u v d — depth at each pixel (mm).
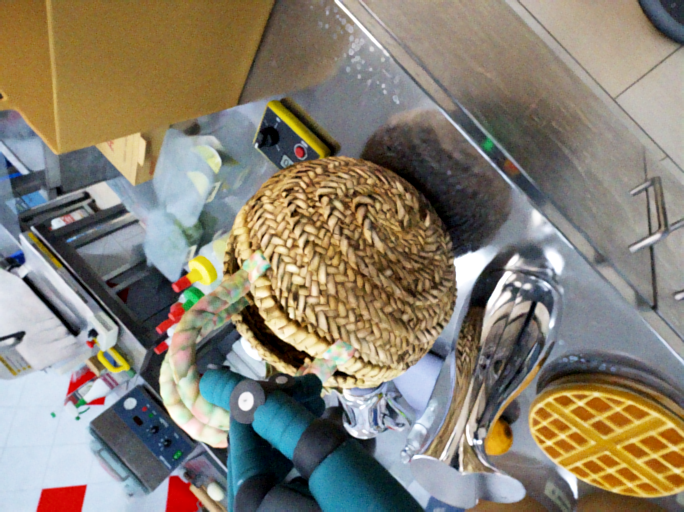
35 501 1914
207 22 398
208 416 243
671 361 408
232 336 2853
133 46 355
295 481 202
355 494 122
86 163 825
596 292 415
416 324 333
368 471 129
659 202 515
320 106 487
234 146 611
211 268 535
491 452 556
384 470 133
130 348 1621
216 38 426
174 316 572
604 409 438
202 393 162
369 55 421
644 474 453
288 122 499
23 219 2784
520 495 267
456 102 437
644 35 926
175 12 360
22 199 2830
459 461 292
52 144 395
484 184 423
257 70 513
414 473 323
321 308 300
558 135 575
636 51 948
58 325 1616
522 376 360
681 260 579
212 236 778
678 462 421
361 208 343
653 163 856
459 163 426
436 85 429
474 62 541
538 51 820
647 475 453
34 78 422
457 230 469
